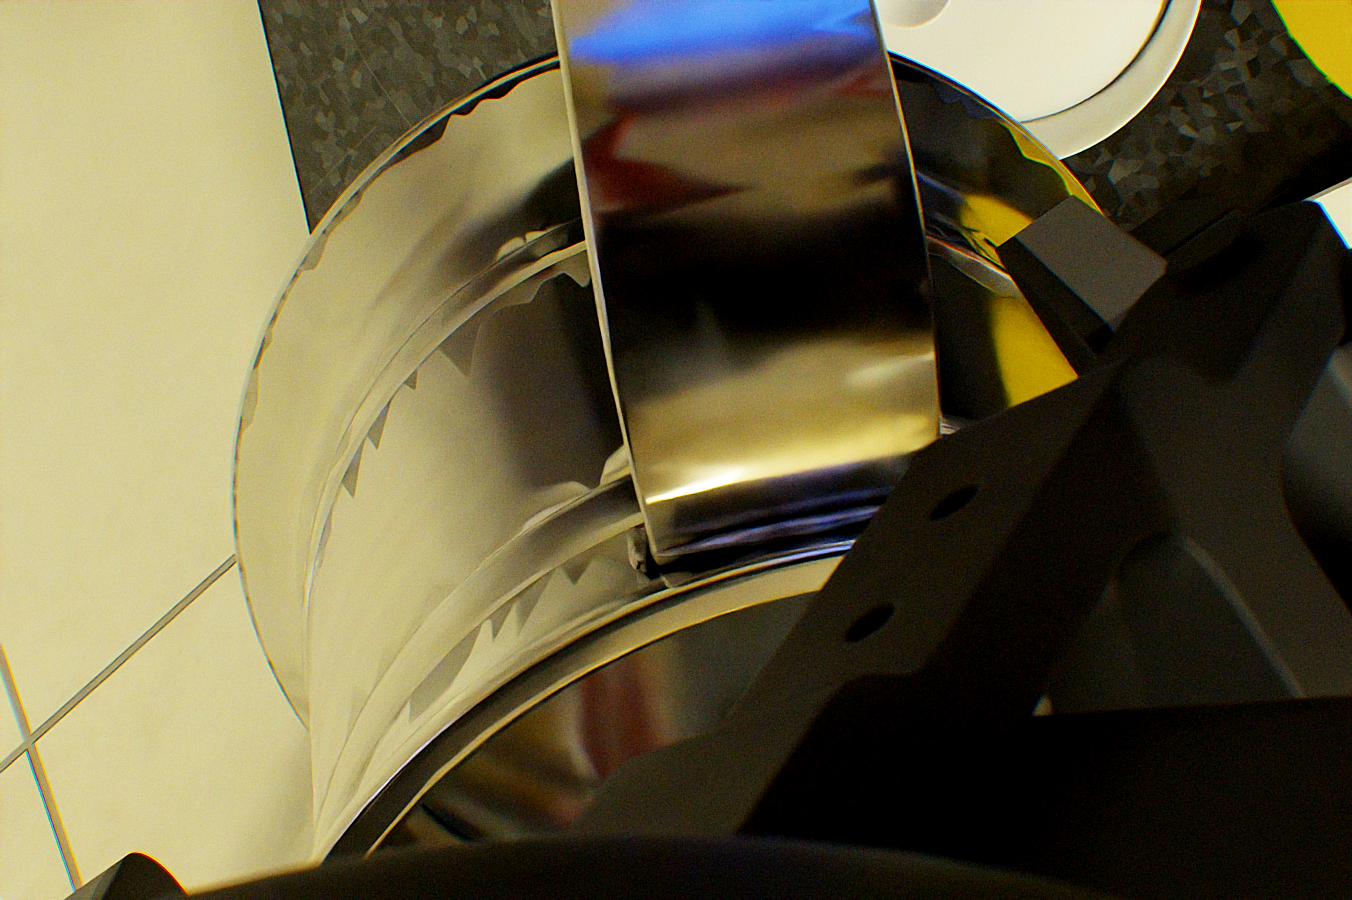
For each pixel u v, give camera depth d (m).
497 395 0.198
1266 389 0.110
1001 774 0.089
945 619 0.089
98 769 0.596
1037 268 0.151
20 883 0.578
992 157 0.246
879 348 0.135
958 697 0.087
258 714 0.650
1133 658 0.107
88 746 0.591
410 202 0.242
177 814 0.627
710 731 0.087
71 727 0.584
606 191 0.131
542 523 0.171
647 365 0.134
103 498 0.580
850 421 0.138
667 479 0.139
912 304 0.134
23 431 0.552
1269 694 0.104
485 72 0.571
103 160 0.559
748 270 0.132
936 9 0.417
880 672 0.088
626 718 0.261
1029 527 0.093
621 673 0.259
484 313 0.216
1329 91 0.461
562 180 0.233
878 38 0.131
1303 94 0.464
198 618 0.620
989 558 0.092
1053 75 0.431
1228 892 0.072
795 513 0.143
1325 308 0.116
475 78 0.574
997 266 0.221
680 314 0.133
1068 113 0.446
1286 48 0.461
